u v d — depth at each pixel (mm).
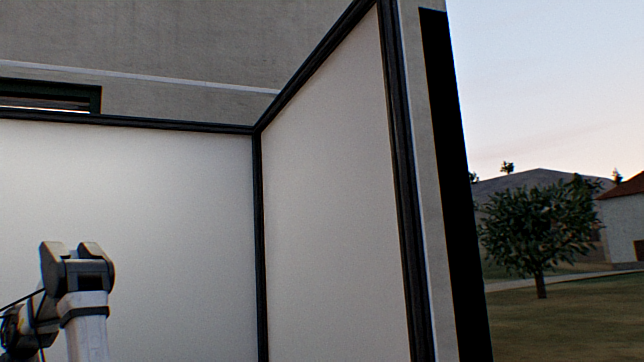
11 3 1785
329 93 1173
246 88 1434
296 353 1333
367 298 960
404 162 809
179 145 1652
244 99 2057
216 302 1581
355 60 1044
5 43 1745
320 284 1188
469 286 2278
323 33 2293
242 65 2091
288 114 1464
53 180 1471
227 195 1679
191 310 1544
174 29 2009
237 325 1591
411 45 2487
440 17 2613
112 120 1553
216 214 1649
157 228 1561
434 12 2604
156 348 1478
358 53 1032
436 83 2492
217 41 2072
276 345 1504
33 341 876
